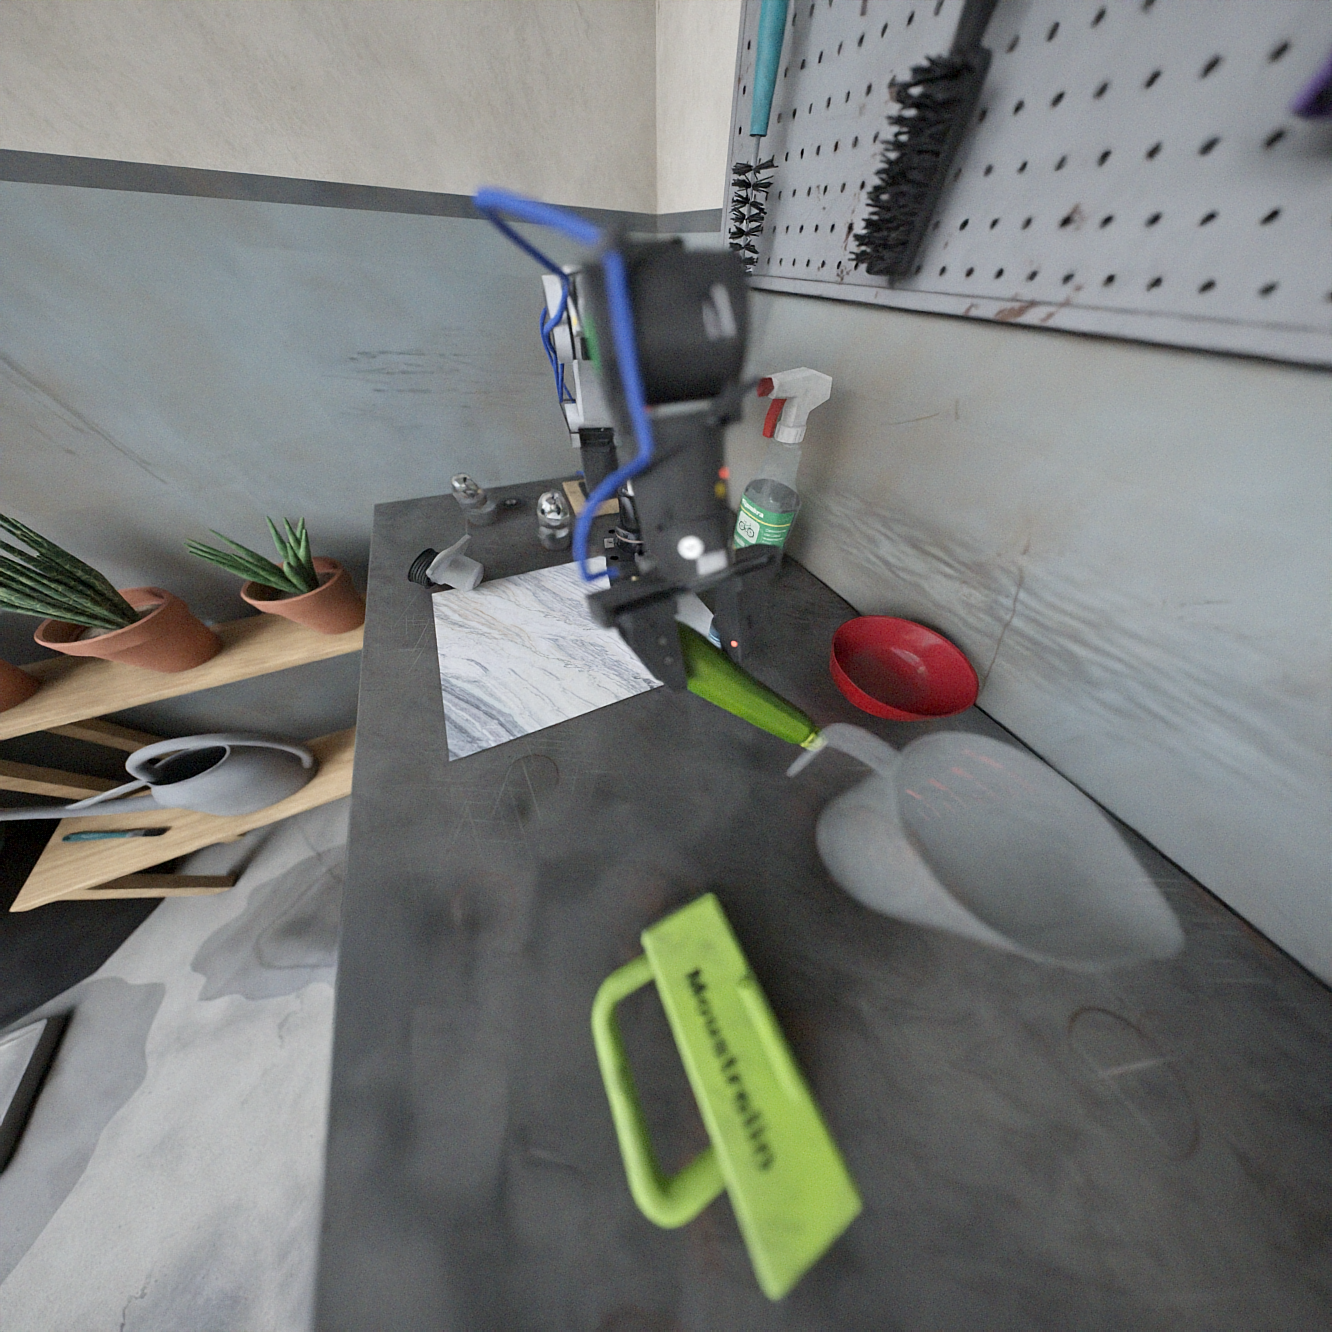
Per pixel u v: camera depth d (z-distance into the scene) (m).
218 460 0.583
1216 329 0.193
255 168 0.414
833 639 0.366
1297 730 0.226
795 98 0.329
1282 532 0.206
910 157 0.237
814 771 0.338
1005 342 0.278
